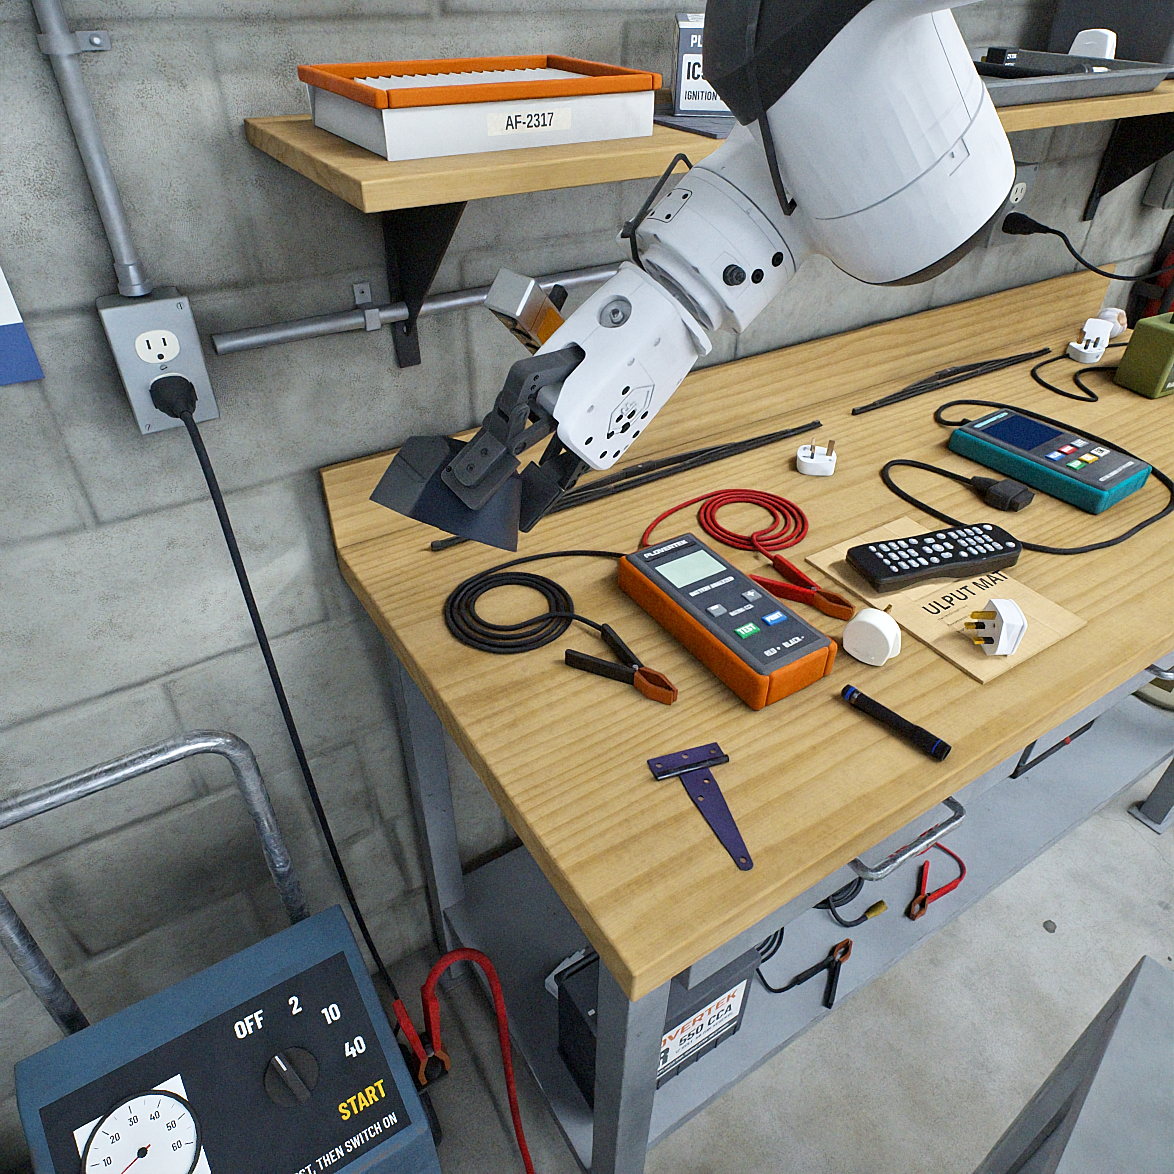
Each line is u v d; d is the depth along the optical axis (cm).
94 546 82.5
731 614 79.7
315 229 78.4
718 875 62.2
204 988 80.0
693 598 81.6
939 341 136.9
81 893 103.5
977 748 72.6
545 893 136.5
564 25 81.3
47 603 82.9
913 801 68.5
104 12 62.5
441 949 145.6
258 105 70.9
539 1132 128.4
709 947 60.7
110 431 77.9
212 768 104.6
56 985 77.5
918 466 112.2
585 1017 101.0
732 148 47.3
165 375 73.4
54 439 75.8
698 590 82.7
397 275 84.1
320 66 65.3
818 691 77.9
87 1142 71.3
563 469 56.6
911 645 83.3
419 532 98.1
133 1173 71.5
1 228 65.8
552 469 56.3
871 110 36.3
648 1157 126.0
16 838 94.6
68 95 62.3
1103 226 150.1
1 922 71.2
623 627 84.8
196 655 95.0
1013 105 83.5
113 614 87.2
